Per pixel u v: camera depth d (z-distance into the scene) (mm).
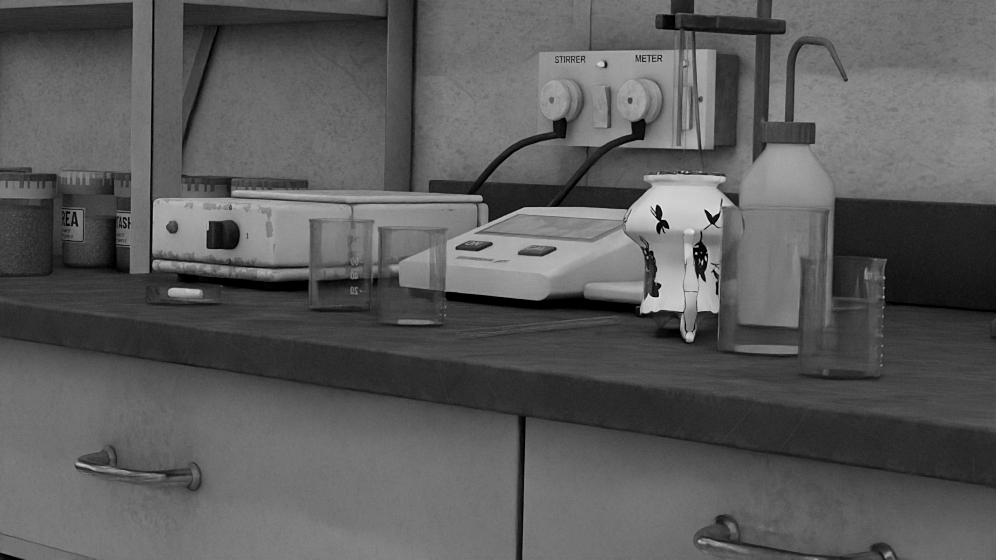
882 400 1234
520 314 1772
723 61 2117
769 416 1230
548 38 2317
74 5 2338
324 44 2579
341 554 1549
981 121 1938
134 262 2263
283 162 2640
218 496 1650
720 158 2153
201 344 1607
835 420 1197
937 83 1970
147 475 1654
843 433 1194
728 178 2146
